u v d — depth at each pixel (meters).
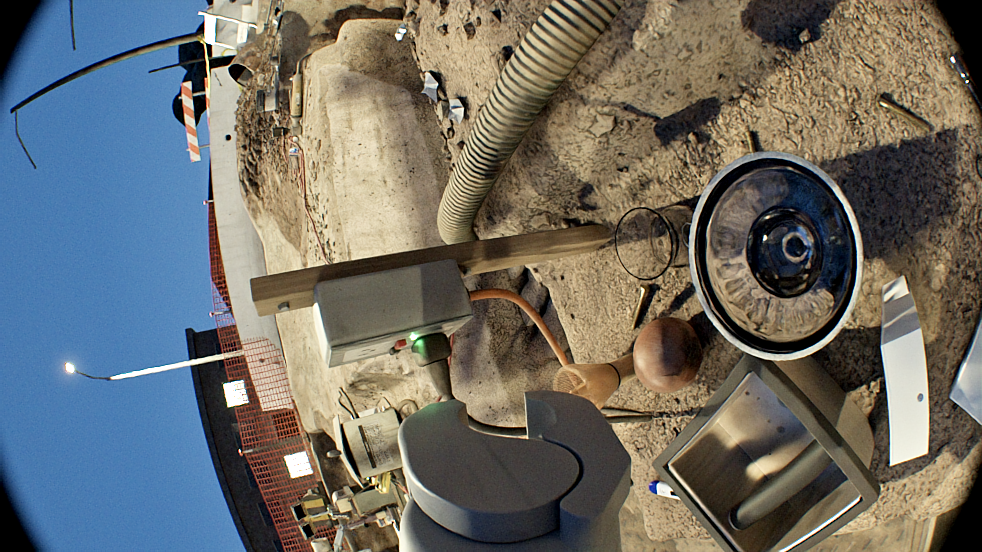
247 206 3.990
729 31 0.208
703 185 0.329
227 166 4.774
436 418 0.148
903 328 0.099
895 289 0.152
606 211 0.430
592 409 0.138
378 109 1.389
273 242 3.650
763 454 0.293
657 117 0.308
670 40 0.226
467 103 0.459
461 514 0.084
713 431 0.334
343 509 2.043
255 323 5.813
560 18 0.236
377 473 1.085
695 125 0.304
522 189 0.426
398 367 1.201
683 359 0.324
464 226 0.483
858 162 0.186
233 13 3.617
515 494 0.088
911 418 0.084
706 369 0.356
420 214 1.336
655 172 0.362
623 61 0.251
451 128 0.525
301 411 3.399
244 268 5.437
